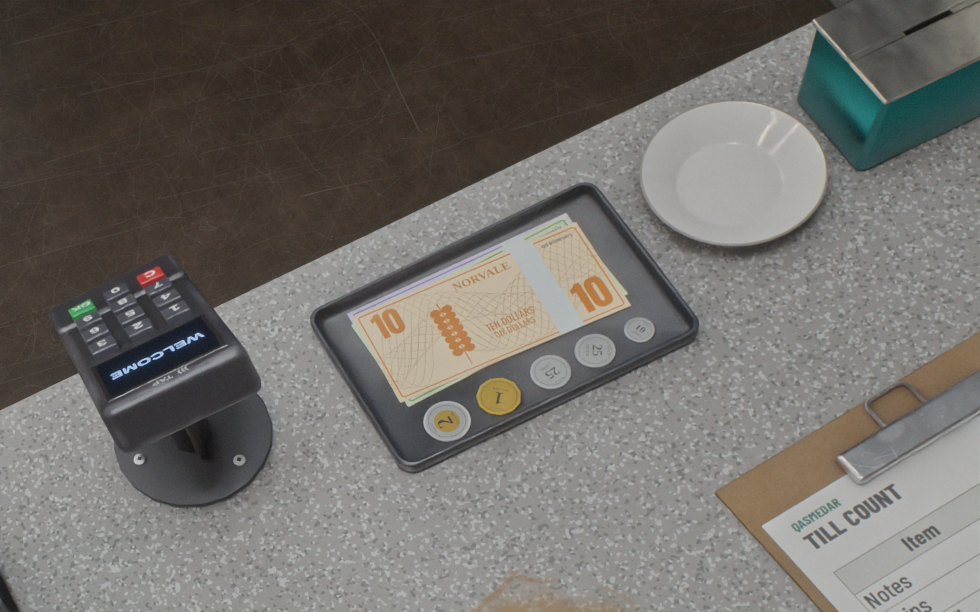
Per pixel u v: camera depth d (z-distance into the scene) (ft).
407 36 7.206
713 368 3.437
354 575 3.418
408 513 3.446
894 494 3.255
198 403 2.911
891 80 3.286
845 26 3.351
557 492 3.401
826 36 3.353
